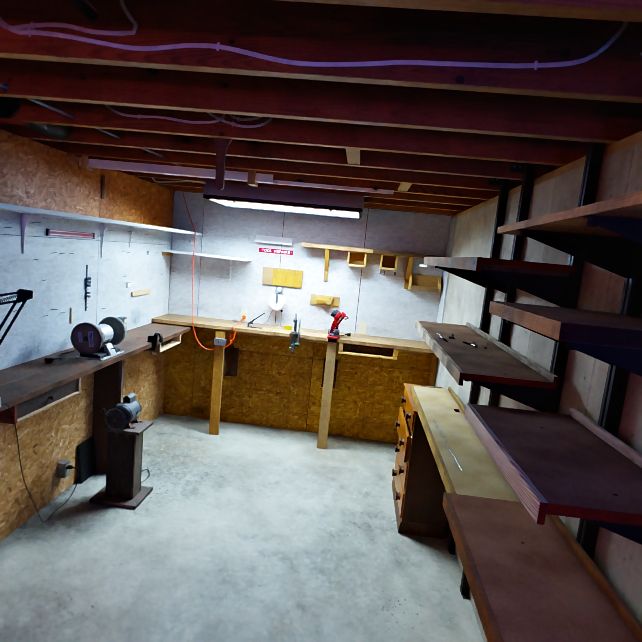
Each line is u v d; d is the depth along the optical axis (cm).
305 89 166.4
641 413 130.6
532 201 235.0
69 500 324.7
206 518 319.3
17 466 283.5
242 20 126.8
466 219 384.0
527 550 144.6
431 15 122.6
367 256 461.0
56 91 174.0
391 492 380.0
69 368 276.3
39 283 285.4
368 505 356.5
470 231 364.8
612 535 137.9
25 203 266.5
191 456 408.9
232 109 169.5
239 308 478.9
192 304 447.3
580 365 168.0
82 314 333.9
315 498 359.2
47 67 173.2
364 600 257.4
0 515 273.5
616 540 135.7
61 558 267.0
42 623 222.0
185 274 479.0
